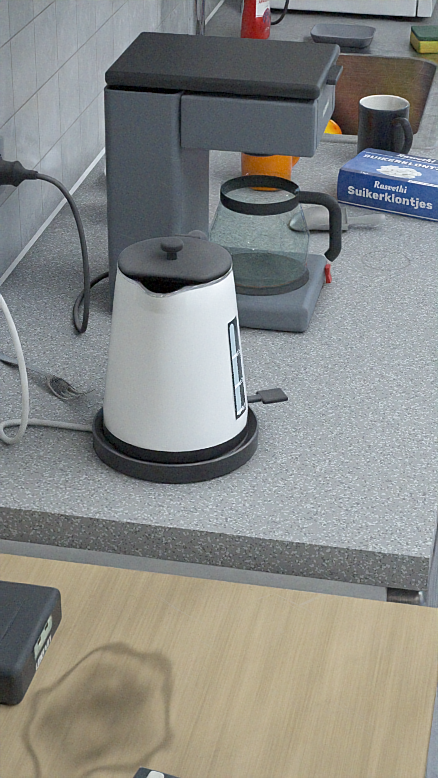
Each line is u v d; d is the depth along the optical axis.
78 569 1.552
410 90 3.053
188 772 1.300
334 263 2.181
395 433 1.771
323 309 2.052
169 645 1.448
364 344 1.964
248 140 1.880
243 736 1.340
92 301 2.067
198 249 1.656
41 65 2.198
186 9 3.057
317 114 1.876
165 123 1.891
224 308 1.636
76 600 1.507
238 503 1.641
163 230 1.957
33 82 2.171
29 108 2.165
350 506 1.638
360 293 2.096
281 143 1.874
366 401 1.836
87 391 1.829
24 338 1.971
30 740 1.333
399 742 1.335
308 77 1.862
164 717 1.360
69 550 1.641
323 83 1.865
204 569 1.617
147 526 1.607
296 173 2.484
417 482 1.680
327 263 2.180
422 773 1.303
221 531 1.595
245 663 1.426
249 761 1.312
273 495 1.655
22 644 1.382
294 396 1.845
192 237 1.700
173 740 1.334
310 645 1.450
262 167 2.393
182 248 1.626
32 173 1.874
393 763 1.312
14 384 1.865
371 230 2.285
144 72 1.873
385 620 1.484
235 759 1.314
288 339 1.975
